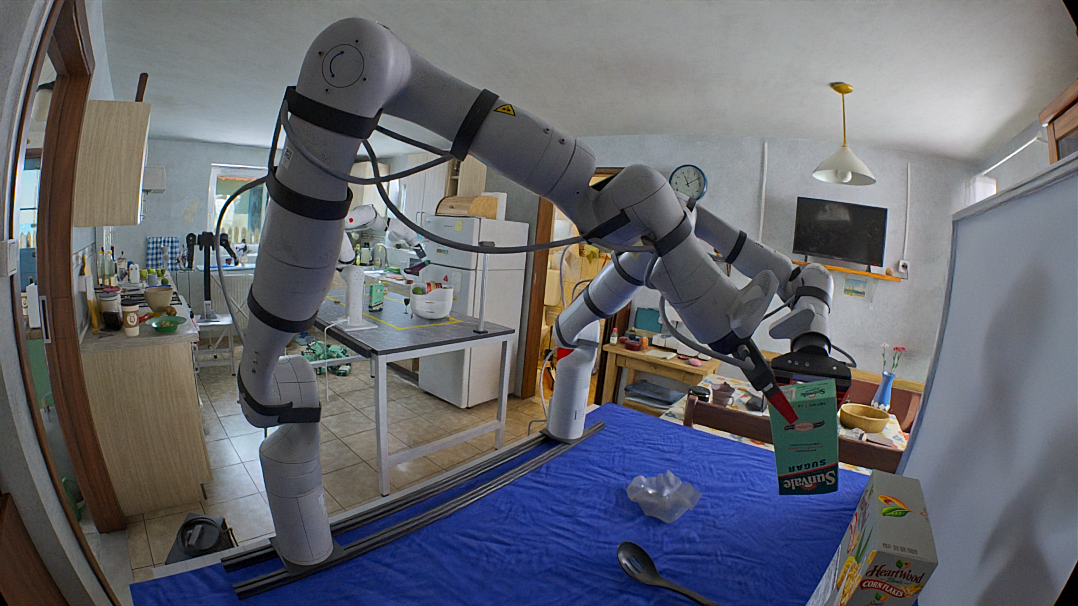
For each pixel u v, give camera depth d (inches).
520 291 134.03
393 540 25.08
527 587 22.47
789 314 23.54
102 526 38.20
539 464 37.90
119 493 44.58
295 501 19.18
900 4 24.78
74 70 27.80
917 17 25.13
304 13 45.66
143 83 43.28
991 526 10.74
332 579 20.26
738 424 47.71
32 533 11.94
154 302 63.26
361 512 26.61
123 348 46.75
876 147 70.18
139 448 48.93
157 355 52.07
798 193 83.73
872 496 12.89
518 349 139.17
